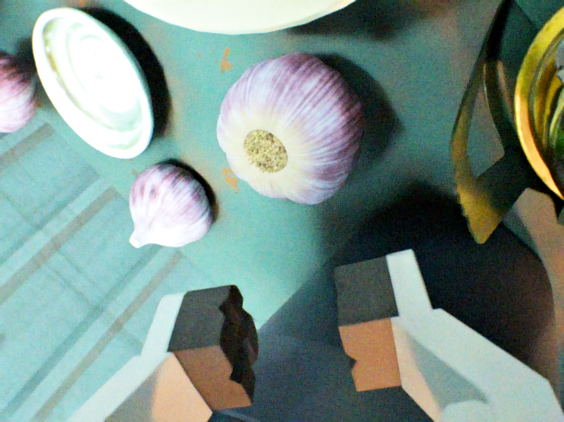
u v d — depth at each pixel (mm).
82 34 226
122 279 392
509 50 137
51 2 235
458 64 151
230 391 76
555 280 190
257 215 271
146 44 221
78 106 266
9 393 307
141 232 257
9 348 320
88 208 390
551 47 101
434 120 171
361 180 211
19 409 298
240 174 166
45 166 390
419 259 163
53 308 351
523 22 128
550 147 101
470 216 114
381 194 210
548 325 160
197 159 264
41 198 378
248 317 88
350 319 66
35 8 245
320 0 99
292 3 106
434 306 142
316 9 99
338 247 253
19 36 274
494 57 140
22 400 304
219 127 160
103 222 403
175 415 71
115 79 239
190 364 72
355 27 161
